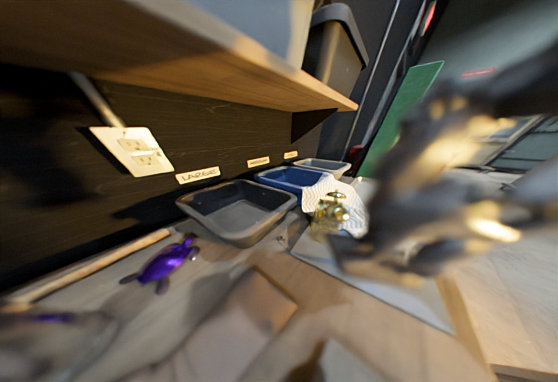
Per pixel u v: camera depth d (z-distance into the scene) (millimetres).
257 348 148
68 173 227
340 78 357
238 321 167
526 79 58
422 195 60
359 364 131
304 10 192
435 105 89
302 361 144
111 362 145
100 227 288
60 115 199
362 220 347
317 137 883
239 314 174
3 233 207
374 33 828
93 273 236
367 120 1788
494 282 805
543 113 62
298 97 327
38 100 183
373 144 664
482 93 65
